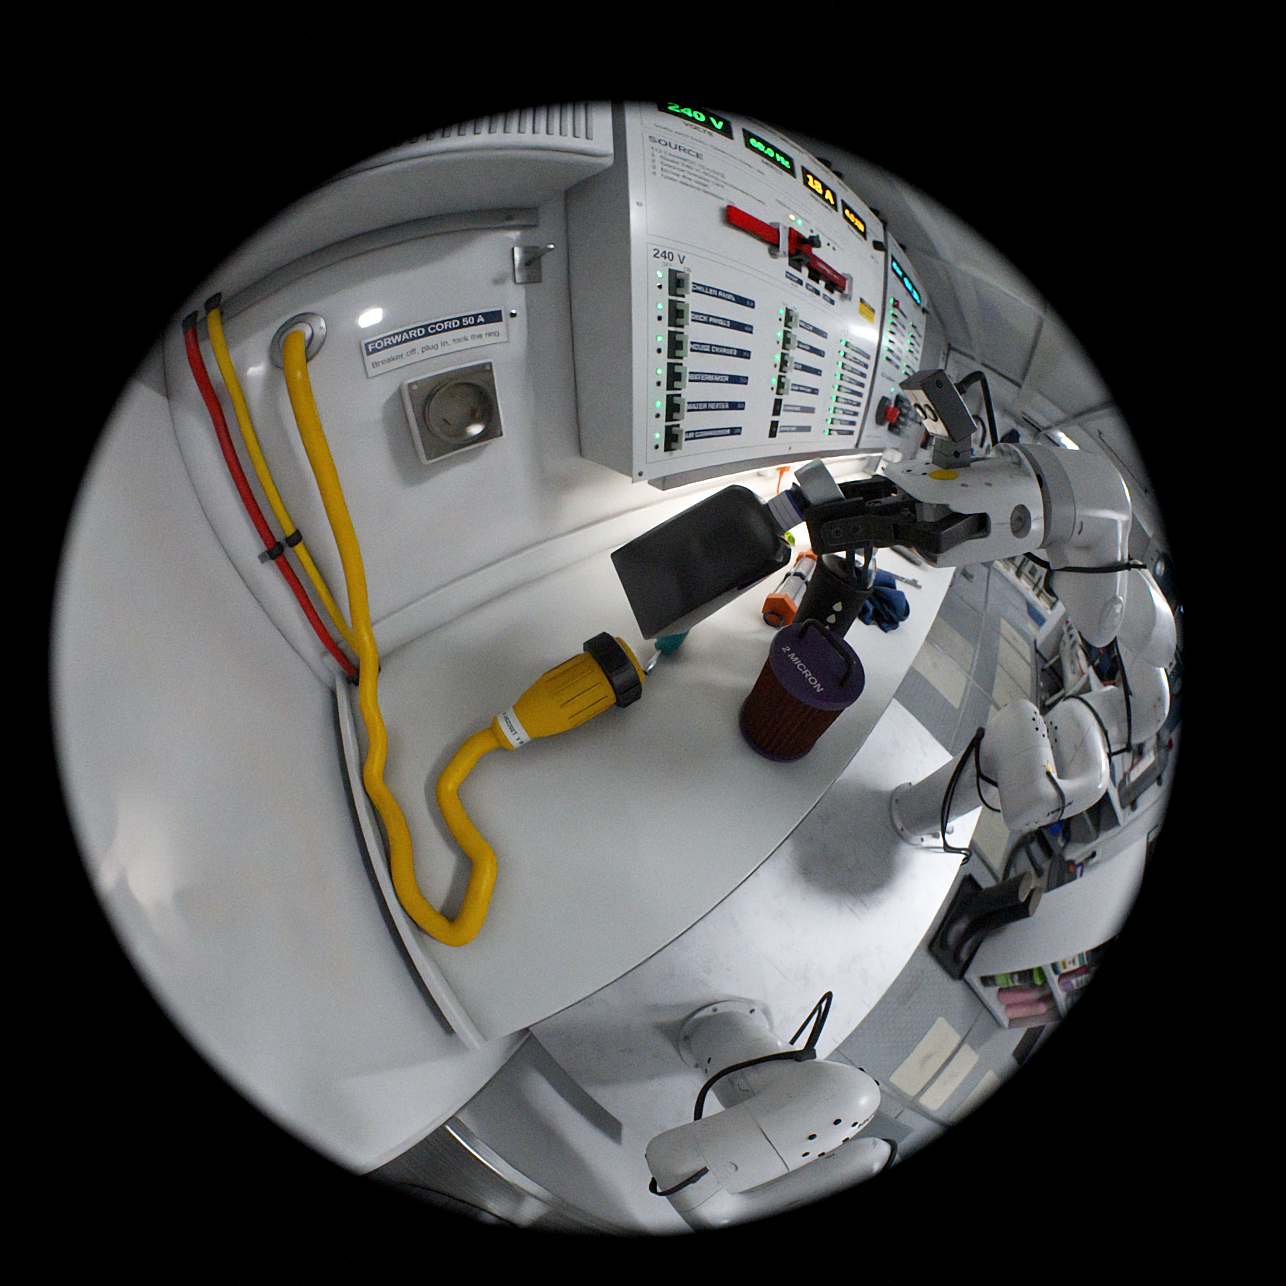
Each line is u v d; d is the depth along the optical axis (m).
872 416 0.640
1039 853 0.676
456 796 0.333
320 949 0.142
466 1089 0.126
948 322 0.547
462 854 0.306
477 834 0.305
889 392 0.606
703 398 0.371
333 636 0.411
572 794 0.351
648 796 0.348
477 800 0.345
